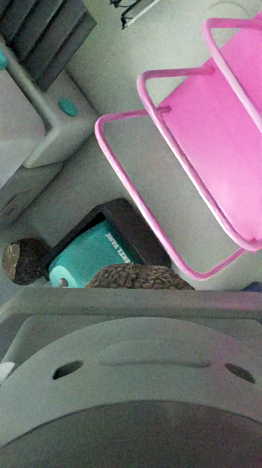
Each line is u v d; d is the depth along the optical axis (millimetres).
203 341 125
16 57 574
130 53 588
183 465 78
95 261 567
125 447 82
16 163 563
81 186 664
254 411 99
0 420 109
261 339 176
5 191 609
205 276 456
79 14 526
